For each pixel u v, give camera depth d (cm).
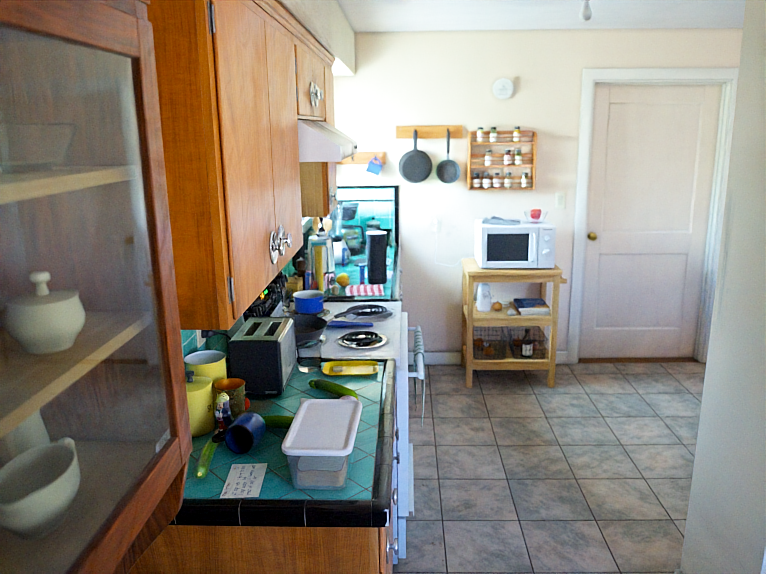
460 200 439.5
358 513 136.3
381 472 149.9
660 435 354.5
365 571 142.3
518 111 423.8
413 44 415.4
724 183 429.7
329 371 213.1
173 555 142.8
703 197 442.2
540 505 290.9
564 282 410.2
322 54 270.7
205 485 146.3
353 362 219.3
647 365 459.0
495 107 423.6
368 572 142.3
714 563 205.8
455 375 446.5
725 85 420.0
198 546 142.0
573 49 413.1
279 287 284.2
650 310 464.7
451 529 274.6
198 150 120.4
